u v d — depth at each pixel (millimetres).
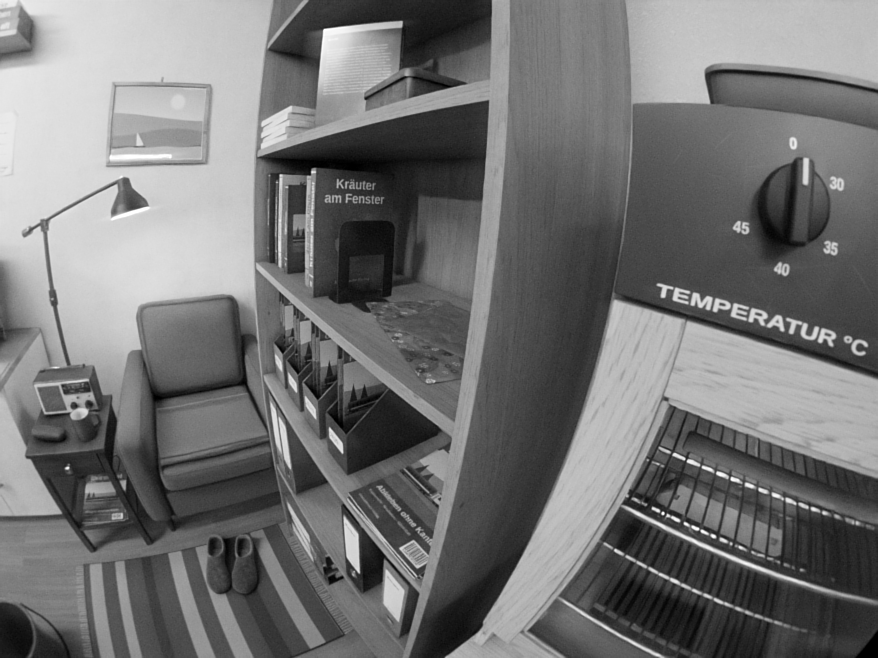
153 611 575
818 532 126
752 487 150
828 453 57
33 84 826
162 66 1235
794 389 80
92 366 940
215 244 1615
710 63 298
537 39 235
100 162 1162
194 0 1219
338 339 482
